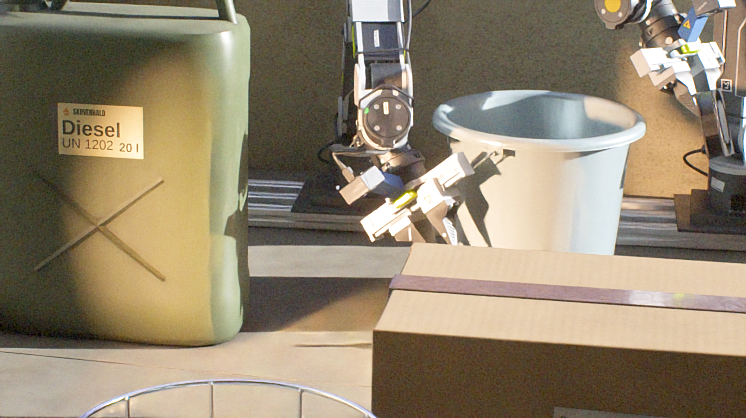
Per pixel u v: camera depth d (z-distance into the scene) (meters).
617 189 2.664
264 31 3.339
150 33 2.473
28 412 2.369
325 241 3.025
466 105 2.778
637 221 3.082
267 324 2.676
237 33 2.512
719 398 1.996
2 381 2.461
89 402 2.404
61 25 2.496
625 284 2.182
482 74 3.286
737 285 2.184
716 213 3.022
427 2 2.890
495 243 2.648
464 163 2.577
